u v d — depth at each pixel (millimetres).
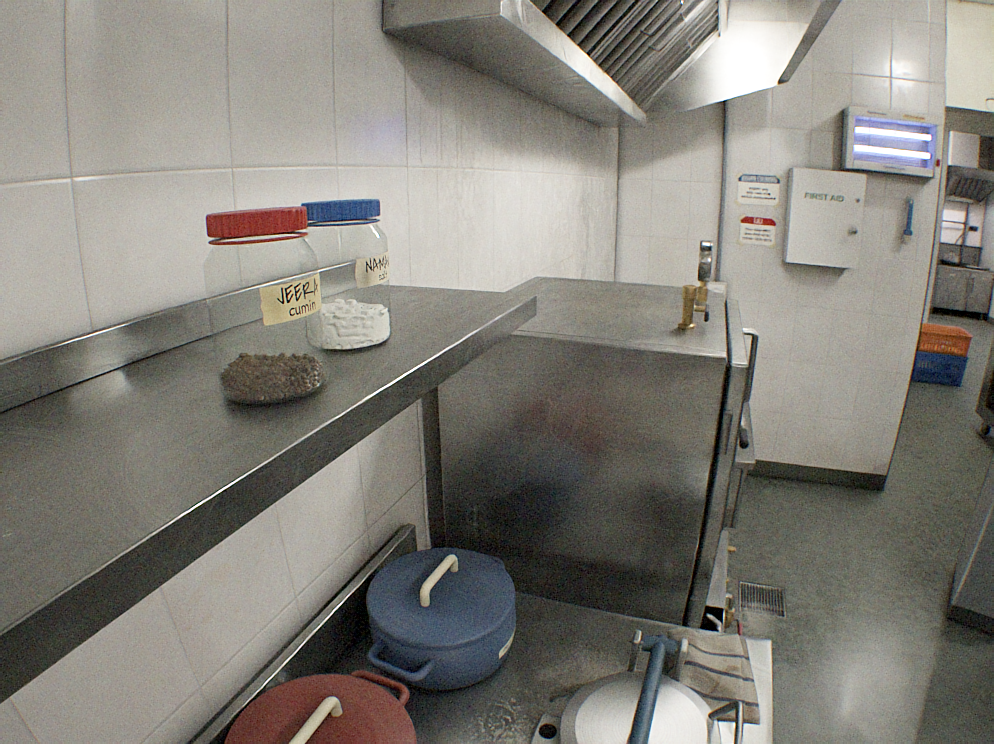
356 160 802
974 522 1864
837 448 2819
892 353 2573
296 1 623
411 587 828
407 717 606
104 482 275
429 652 735
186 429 346
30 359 382
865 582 2081
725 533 1447
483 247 1291
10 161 351
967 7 3400
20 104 348
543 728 686
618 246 2968
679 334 926
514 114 1380
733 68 2065
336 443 372
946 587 1963
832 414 2782
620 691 687
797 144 2477
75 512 244
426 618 765
